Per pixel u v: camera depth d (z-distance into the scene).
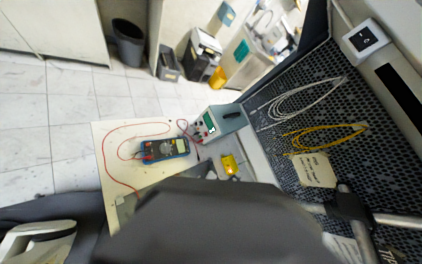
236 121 0.449
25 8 0.582
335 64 0.297
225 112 0.429
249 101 0.527
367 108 0.269
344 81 0.289
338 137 0.319
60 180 0.685
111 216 0.265
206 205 0.052
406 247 0.256
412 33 0.110
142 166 0.342
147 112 1.187
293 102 0.390
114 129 0.334
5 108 0.655
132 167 0.327
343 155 0.318
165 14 1.194
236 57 1.704
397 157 0.248
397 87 0.131
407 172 0.240
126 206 0.286
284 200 0.056
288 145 0.430
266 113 0.474
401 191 0.251
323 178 0.363
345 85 0.290
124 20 1.038
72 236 0.456
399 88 0.130
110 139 0.321
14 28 0.629
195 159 0.458
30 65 0.791
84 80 0.961
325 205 0.319
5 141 0.614
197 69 1.582
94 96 0.962
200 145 0.499
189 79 1.720
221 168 0.519
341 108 0.304
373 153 0.274
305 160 0.394
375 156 0.273
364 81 0.265
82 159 0.778
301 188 0.421
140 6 1.064
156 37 1.048
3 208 0.460
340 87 0.298
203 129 0.455
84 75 0.975
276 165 0.482
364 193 0.298
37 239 0.399
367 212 0.249
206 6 1.259
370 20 0.130
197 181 0.079
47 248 0.299
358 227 0.239
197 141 0.498
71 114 0.831
